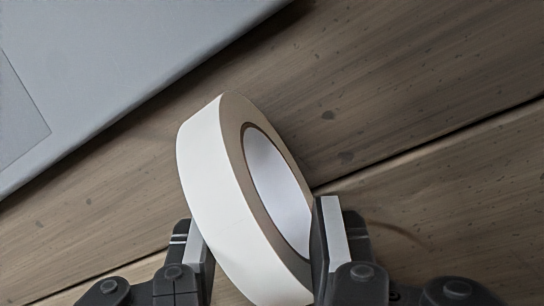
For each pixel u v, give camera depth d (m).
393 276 0.192
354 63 0.158
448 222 0.172
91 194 0.236
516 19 0.135
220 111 0.135
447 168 0.163
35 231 0.268
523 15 0.134
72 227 0.254
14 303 0.315
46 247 0.271
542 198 0.156
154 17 0.163
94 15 0.171
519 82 0.142
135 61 0.174
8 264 0.295
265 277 0.132
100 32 0.174
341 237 0.121
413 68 0.152
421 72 0.151
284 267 0.128
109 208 0.236
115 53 0.176
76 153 0.226
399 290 0.108
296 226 0.175
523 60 0.139
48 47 0.186
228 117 0.138
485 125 0.152
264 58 0.169
